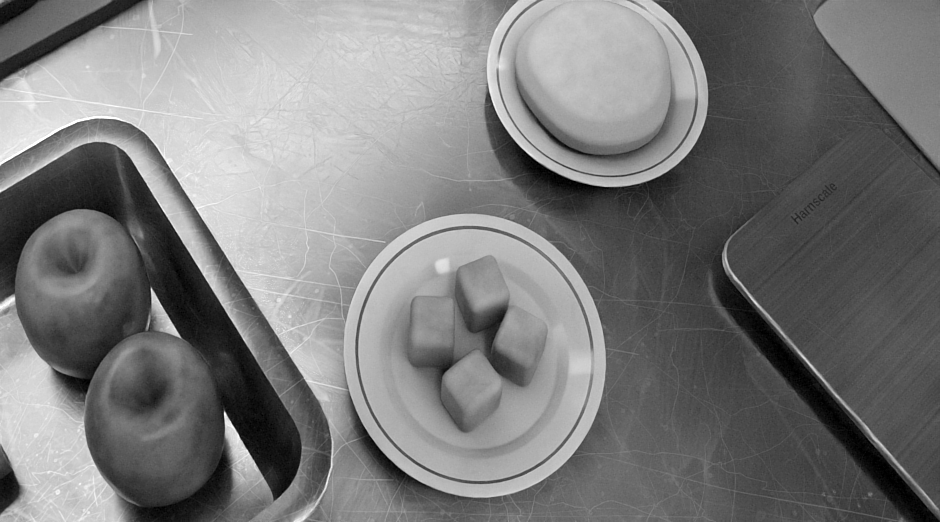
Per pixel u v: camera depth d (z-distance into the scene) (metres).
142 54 0.726
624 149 0.695
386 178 0.692
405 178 0.693
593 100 0.693
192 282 0.589
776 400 0.634
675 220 0.693
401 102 0.724
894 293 0.656
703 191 0.707
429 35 0.756
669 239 0.686
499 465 0.585
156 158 0.603
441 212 0.682
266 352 0.549
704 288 0.669
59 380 0.601
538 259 0.652
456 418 0.594
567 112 0.688
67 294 0.549
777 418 0.628
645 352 0.643
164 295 0.631
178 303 0.624
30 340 0.572
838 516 0.601
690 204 0.701
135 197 0.621
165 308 0.629
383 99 0.724
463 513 0.584
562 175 0.682
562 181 0.702
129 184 0.619
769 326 0.659
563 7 0.733
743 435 0.621
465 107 0.726
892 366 0.631
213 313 0.577
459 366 0.589
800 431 0.625
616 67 0.709
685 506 0.597
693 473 0.607
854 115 0.751
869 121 0.749
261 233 0.663
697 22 0.783
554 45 0.714
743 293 0.651
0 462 0.549
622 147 0.693
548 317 0.640
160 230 0.604
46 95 0.702
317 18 0.755
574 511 0.590
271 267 0.652
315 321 0.636
